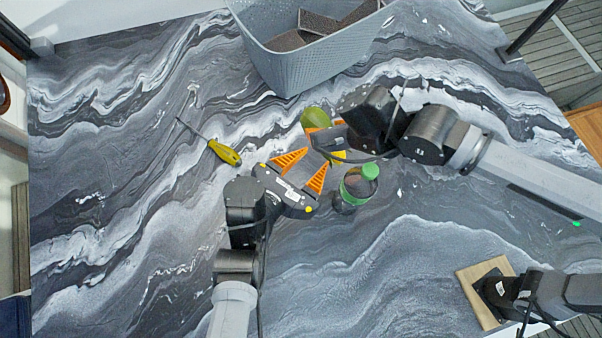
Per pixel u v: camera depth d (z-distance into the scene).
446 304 0.648
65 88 0.810
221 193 0.720
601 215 0.286
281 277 0.658
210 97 0.813
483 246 0.693
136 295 0.637
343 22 0.833
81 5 0.785
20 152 1.357
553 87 1.421
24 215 1.588
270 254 0.674
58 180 0.721
